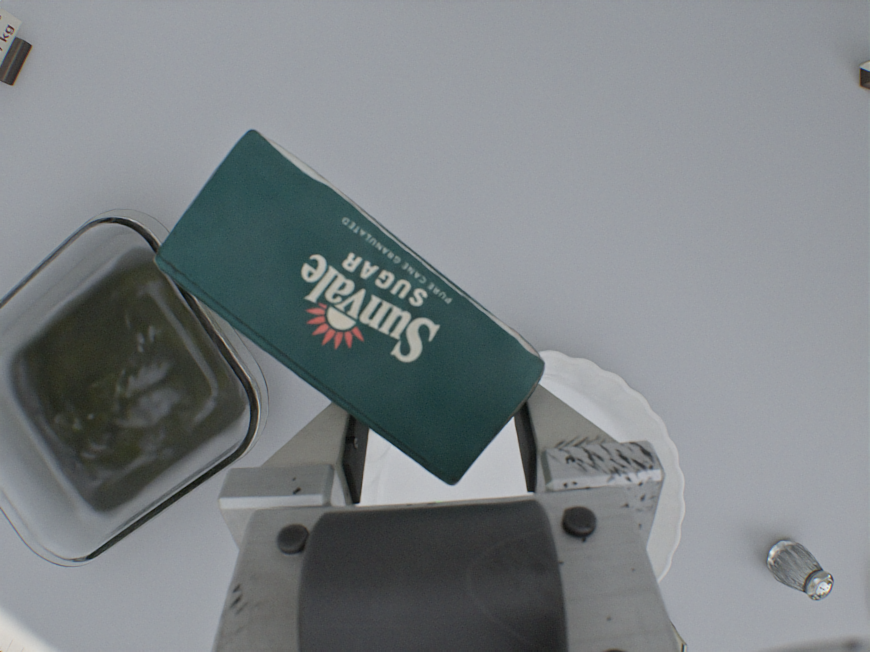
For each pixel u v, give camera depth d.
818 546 0.498
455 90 0.447
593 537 0.092
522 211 0.458
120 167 0.438
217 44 0.434
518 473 0.469
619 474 0.110
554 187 0.457
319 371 0.124
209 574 0.471
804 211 0.469
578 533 0.092
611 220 0.462
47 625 0.468
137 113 0.435
